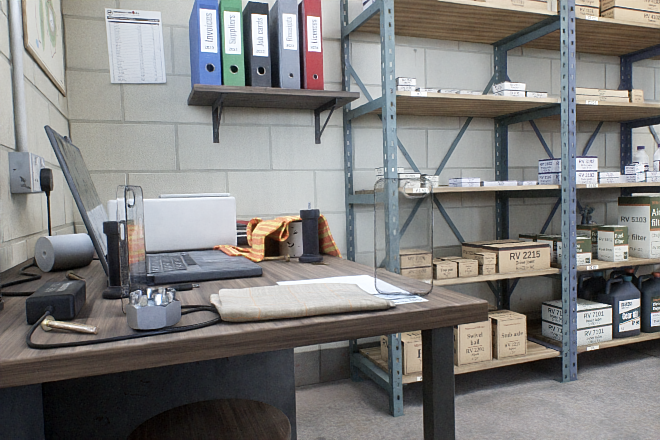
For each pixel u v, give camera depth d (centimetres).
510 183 214.9
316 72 196.5
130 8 197.9
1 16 106.0
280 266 92.5
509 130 264.4
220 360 123.5
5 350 44.1
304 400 212.8
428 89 199.6
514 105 222.2
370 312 54.3
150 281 76.2
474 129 256.7
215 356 47.6
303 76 198.5
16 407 89.6
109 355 44.3
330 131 229.0
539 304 275.2
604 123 287.0
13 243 108.1
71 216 188.6
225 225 124.7
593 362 248.8
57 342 46.1
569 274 223.2
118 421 115.7
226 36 182.5
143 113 200.8
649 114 262.2
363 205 236.1
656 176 245.9
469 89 254.6
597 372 235.2
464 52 252.9
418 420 191.0
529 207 270.5
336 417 195.6
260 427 88.0
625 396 207.3
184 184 207.4
